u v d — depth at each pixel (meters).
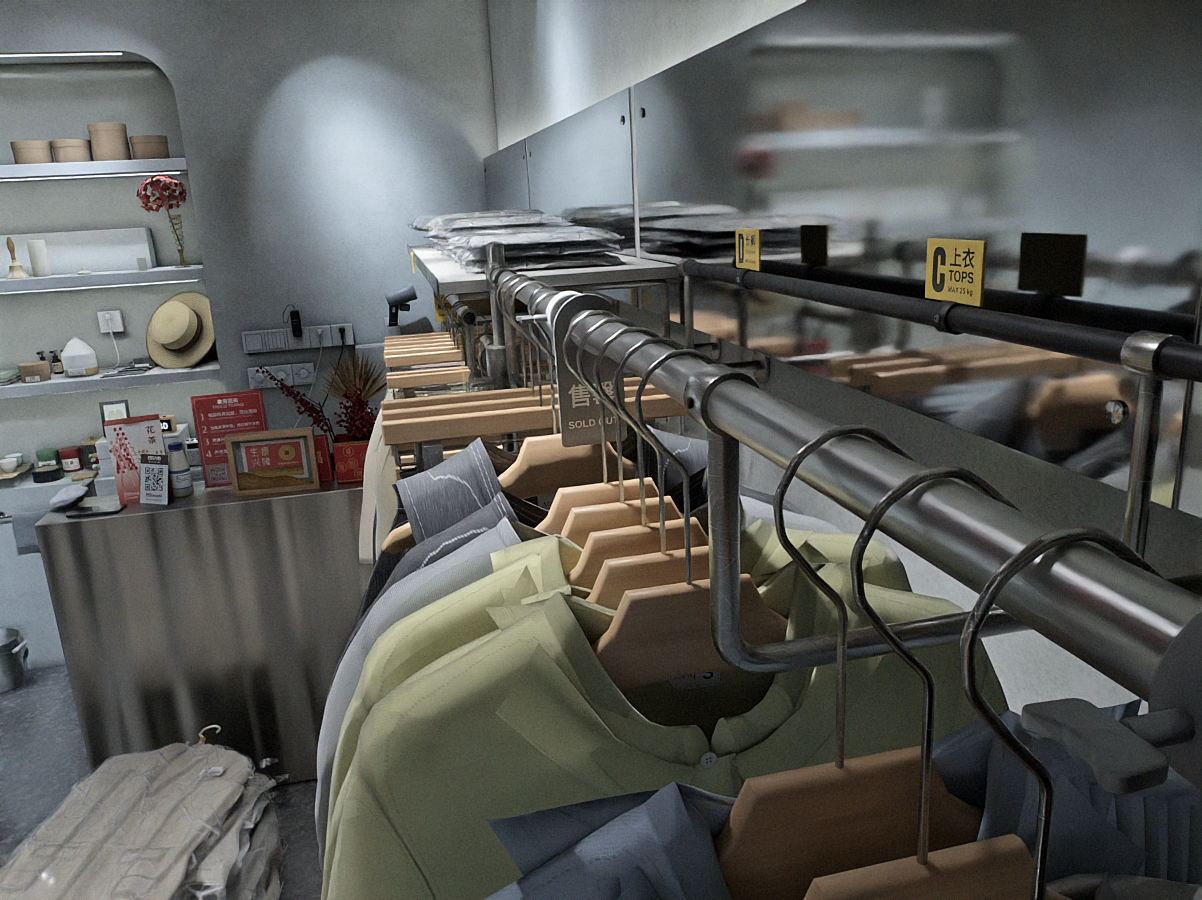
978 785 0.395
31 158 3.457
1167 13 0.510
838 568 0.555
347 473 2.851
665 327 1.445
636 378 1.140
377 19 3.558
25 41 3.314
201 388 4.006
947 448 0.882
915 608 0.571
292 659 2.896
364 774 0.503
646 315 1.864
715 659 0.542
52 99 3.610
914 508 0.265
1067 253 0.604
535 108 2.837
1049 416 0.637
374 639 0.648
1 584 3.761
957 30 0.690
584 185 1.977
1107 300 0.575
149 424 2.763
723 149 1.174
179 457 2.789
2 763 3.205
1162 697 0.170
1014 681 0.819
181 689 2.838
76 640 2.728
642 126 1.510
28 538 3.683
